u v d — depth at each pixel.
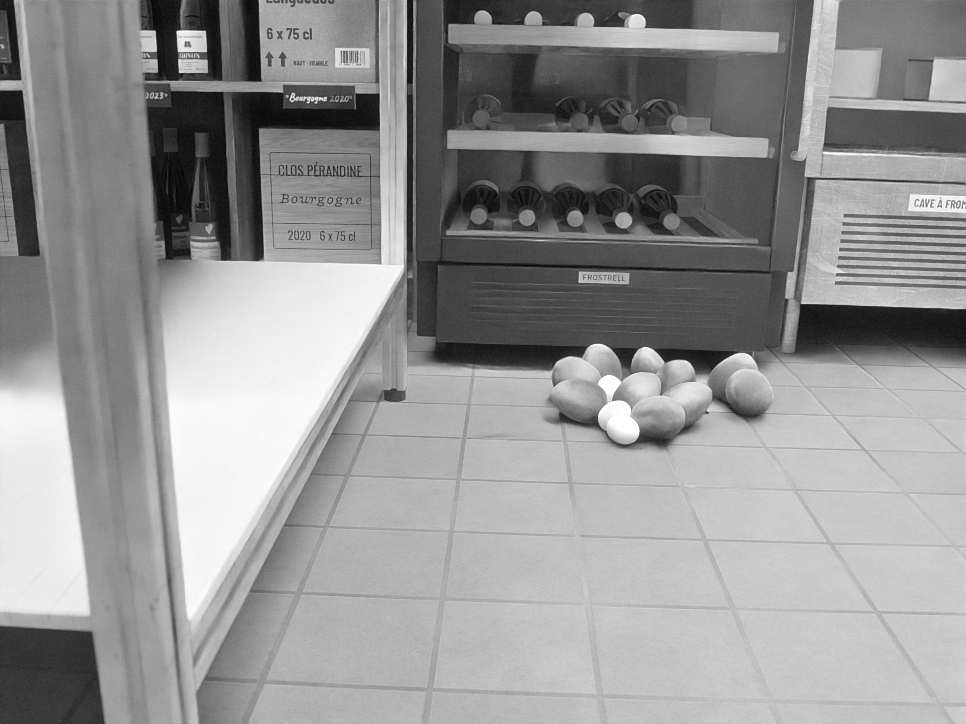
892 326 2.085
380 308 1.205
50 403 0.816
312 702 0.785
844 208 1.691
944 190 1.674
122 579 0.457
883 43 2.082
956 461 1.325
